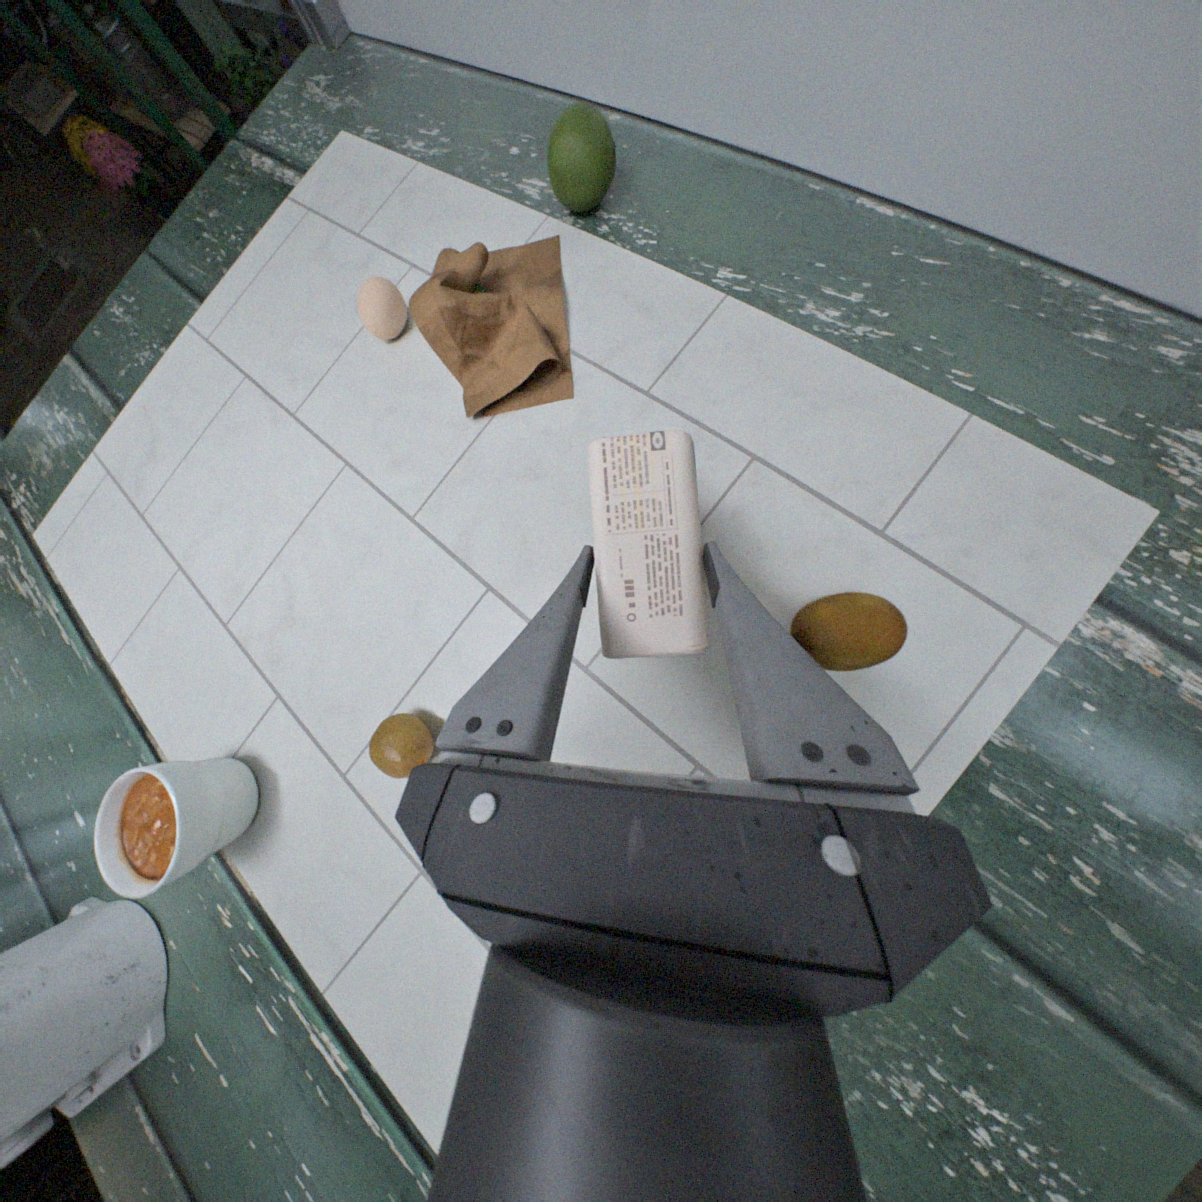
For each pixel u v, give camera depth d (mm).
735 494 245
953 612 209
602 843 53
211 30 1850
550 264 301
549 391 283
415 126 367
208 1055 263
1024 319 224
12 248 2345
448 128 356
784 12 214
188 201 433
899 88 210
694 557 134
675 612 134
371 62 400
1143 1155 160
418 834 59
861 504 228
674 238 284
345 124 391
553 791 61
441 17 342
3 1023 213
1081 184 196
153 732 317
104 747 328
